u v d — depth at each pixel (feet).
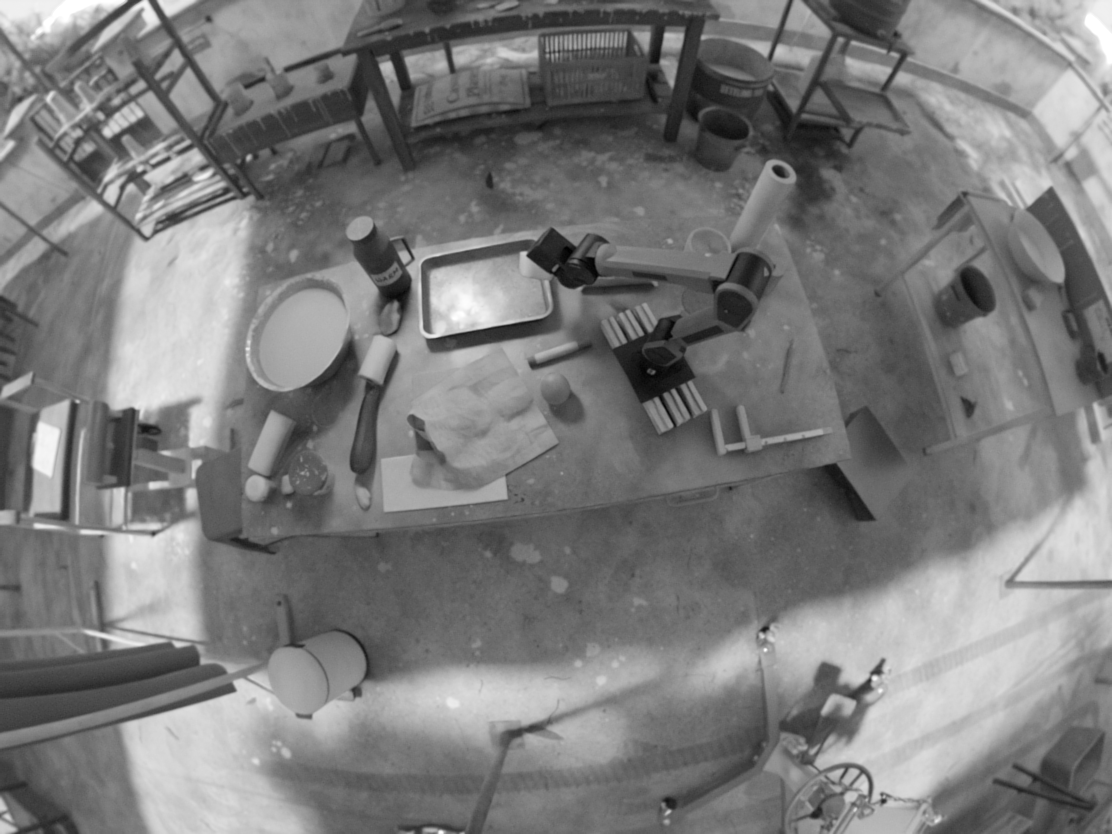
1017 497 5.539
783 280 3.562
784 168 2.706
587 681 5.017
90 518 5.304
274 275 6.508
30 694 1.370
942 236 4.666
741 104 6.604
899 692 4.816
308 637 5.062
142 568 5.151
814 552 5.420
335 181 7.032
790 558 5.406
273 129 5.502
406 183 6.957
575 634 5.178
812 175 7.109
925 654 4.949
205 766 4.306
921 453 5.763
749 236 3.297
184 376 6.038
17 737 0.847
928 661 4.914
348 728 4.737
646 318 3.337
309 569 5.314
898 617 5.132
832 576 5.327
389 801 4.451
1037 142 8.628
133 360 6.133
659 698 4.950
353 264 3.586
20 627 4.422
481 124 6.395
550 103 6.441
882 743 4.603
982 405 5.147
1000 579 5.155
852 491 5.231
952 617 5.075
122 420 3.762
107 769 3.879
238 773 4.351
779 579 5.336
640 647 5.133
